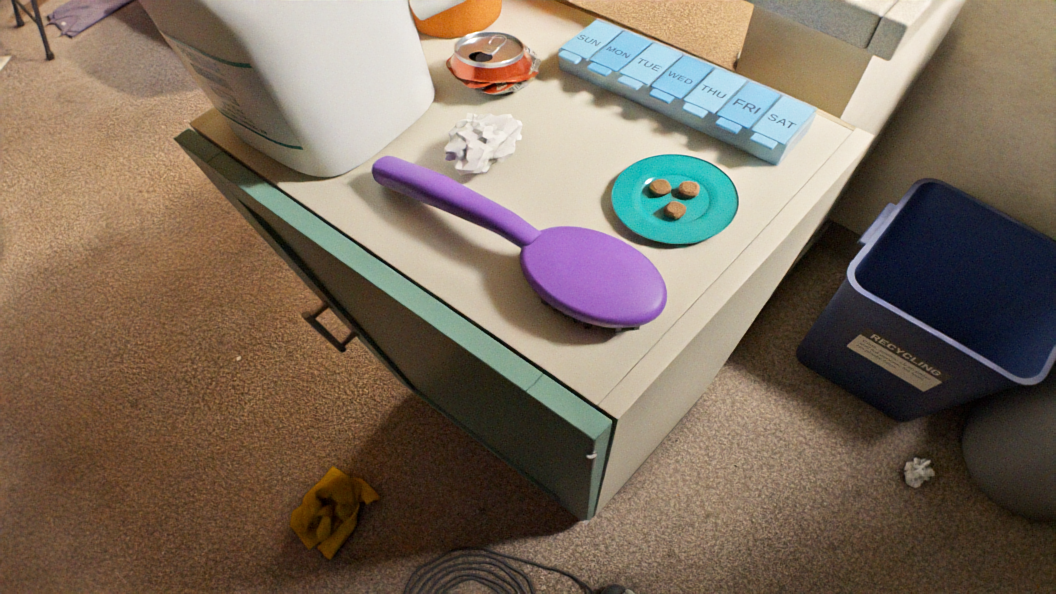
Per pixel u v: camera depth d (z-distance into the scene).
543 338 0.403
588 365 0.392
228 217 1.486
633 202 0.445
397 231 0.450
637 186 0.452
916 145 1.019
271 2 0.331
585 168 0.471
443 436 1.198
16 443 1.220
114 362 1.306
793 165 0.464
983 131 0.913
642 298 0.378
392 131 0.480
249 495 1.155
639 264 0.390
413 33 0.441
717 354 0.710
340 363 1.283
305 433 1.212
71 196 1.554
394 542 1.105
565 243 0.398
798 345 1.257
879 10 0.405
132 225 1.491
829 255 1.358
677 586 1.048
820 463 1.139
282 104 0.395
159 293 1.388
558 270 0.389
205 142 0.508
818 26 0.443
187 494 1.159
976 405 1.161
